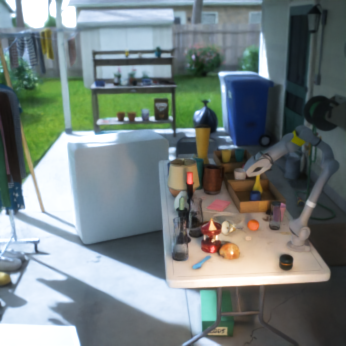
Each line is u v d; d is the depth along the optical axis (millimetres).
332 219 4262
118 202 3815
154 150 3800
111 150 3645
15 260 3447
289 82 5895
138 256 3636
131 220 3920
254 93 6476
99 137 3854
